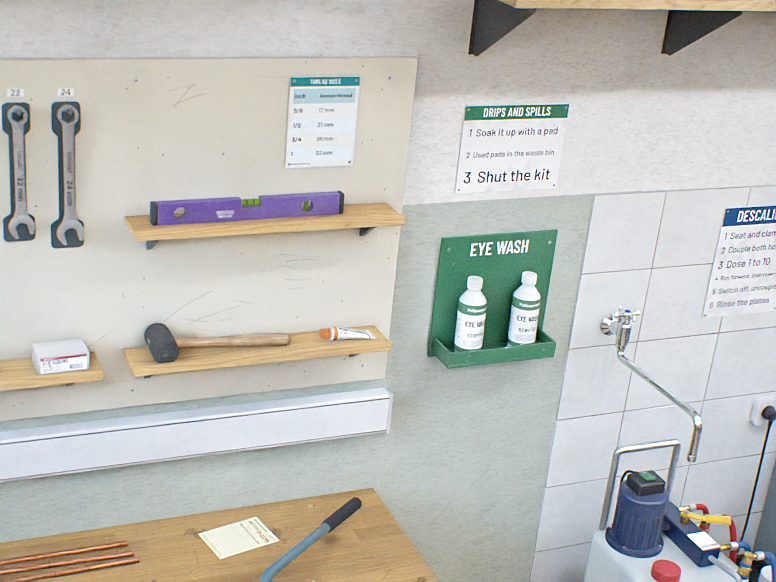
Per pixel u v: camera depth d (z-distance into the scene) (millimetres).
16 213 2321
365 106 2545
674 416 3288
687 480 3409
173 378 2634
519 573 3315
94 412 2629
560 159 2815
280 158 2520
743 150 3014
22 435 2556
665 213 2994
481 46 2582
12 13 2235
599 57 2748
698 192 3006
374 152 2597
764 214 3109
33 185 2348
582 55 2730
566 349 3058
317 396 2822
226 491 2842
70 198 2351
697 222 3044
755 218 3103
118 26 2317
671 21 2776
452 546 3181
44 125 2309
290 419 2780
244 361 2563
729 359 3280
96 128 2349
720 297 3168
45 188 2359
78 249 2434
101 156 2375
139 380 2605
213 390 2684
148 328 2549
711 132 2954
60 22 2274
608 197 2908
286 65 2443
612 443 3241
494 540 3230
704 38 2835
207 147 2450
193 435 2699
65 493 2683
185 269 2541
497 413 3057
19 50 2266
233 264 2578
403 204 2710
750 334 3271
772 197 3104
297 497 2927
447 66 2614
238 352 2589
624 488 3014
